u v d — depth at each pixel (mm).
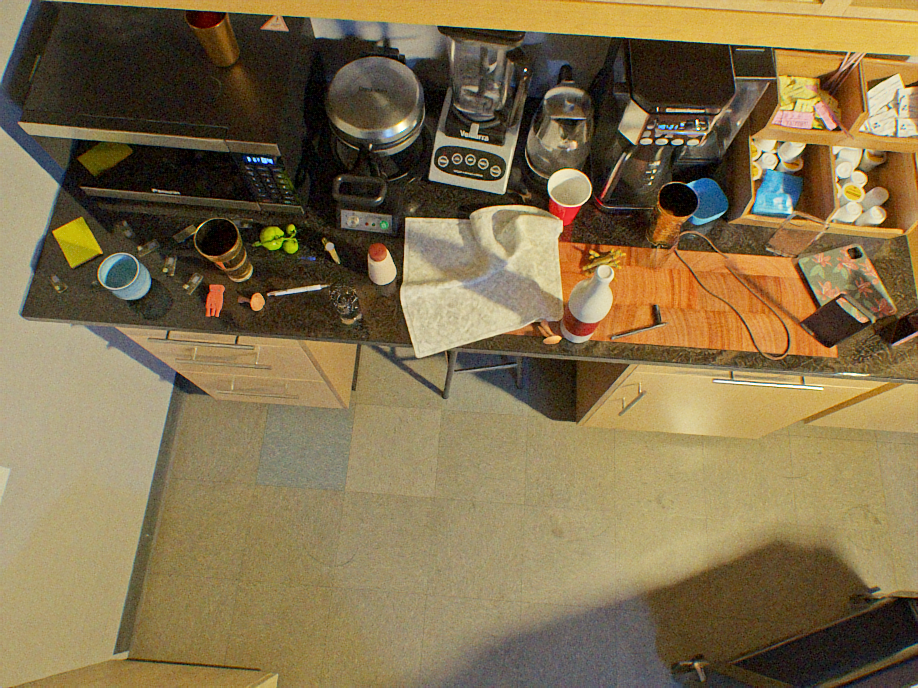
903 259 1491
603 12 987
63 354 1597
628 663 2034
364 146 1372
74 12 1357
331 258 1480
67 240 1480
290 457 2236
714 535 2163
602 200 1456
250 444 2250
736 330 1429
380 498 2193
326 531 2157
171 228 1501
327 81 1638
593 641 2054
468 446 2253
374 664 2027
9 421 1423
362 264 1475
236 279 1452
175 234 1496
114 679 1655
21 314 1429
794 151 1483
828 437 2274
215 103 1285
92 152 1353
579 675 2022
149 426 2064
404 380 2329
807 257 1474
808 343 1420
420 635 2055
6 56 1337
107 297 1444
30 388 1484
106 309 1434
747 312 1443
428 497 2196
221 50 1258
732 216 1489
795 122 1392
